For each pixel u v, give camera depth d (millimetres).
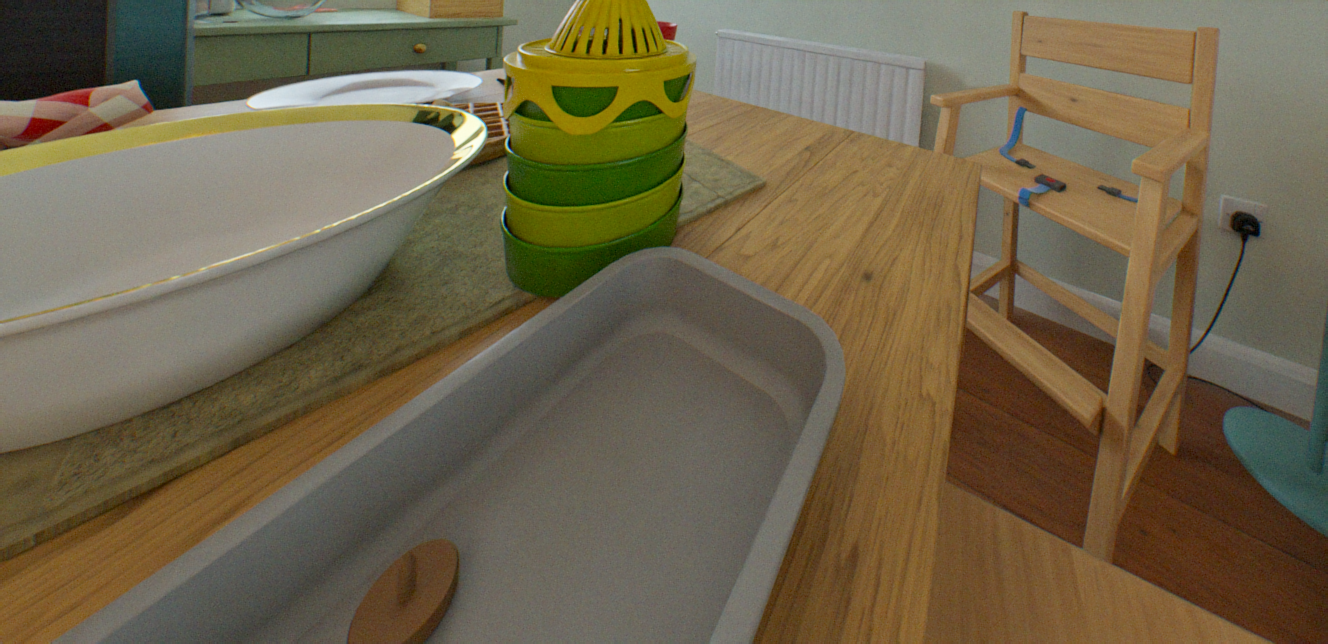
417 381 163
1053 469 753
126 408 133
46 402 118
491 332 188
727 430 152
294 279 152
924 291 239
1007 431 817
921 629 108
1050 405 878
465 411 134
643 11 248
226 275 129
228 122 235
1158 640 272
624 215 216
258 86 1225
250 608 93
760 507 130
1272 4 932
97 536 110
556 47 224
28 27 475
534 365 155
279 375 156
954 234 301
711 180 348
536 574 111
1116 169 1072
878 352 195
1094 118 886
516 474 133
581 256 206
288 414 143
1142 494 720
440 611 99
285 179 238
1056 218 685
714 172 363
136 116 316
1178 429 786
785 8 1600
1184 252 768
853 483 141
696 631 103
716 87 1663
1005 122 1207
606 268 192
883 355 193
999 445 789
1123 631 276
